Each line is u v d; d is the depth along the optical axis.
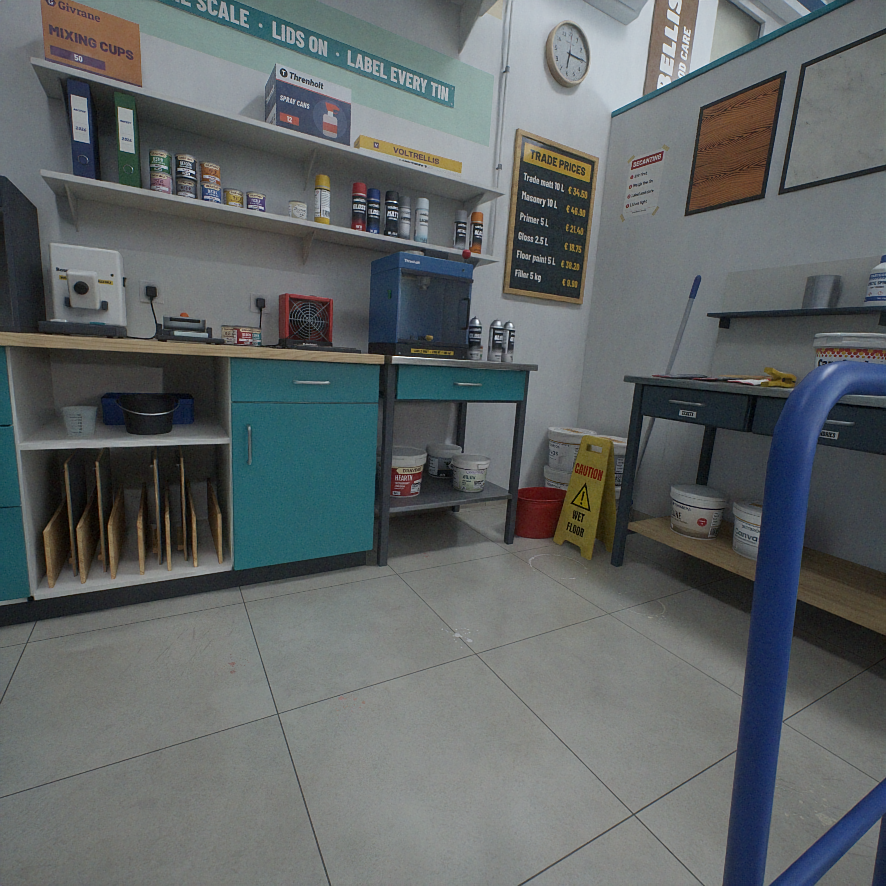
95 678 1.301
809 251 2.074
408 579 1.984
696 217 2.504
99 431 1.654
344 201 2.263
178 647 1.453
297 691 1.301
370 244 2.251
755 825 0.338
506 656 1.514
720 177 2.386
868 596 1.651
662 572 2.214
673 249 2.623
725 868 0.359
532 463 3.161
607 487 2.345
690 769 1.131
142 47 1.801
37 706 1.191
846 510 1.995
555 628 1.691
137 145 1.692
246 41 1.956
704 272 2.478
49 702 1.207
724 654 1.601
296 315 2.104
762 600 0.326
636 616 1.808
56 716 1.164
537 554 2.326
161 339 1.542
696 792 1.070
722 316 2.289
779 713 0.328
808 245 2.077
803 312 1.979
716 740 1.225
